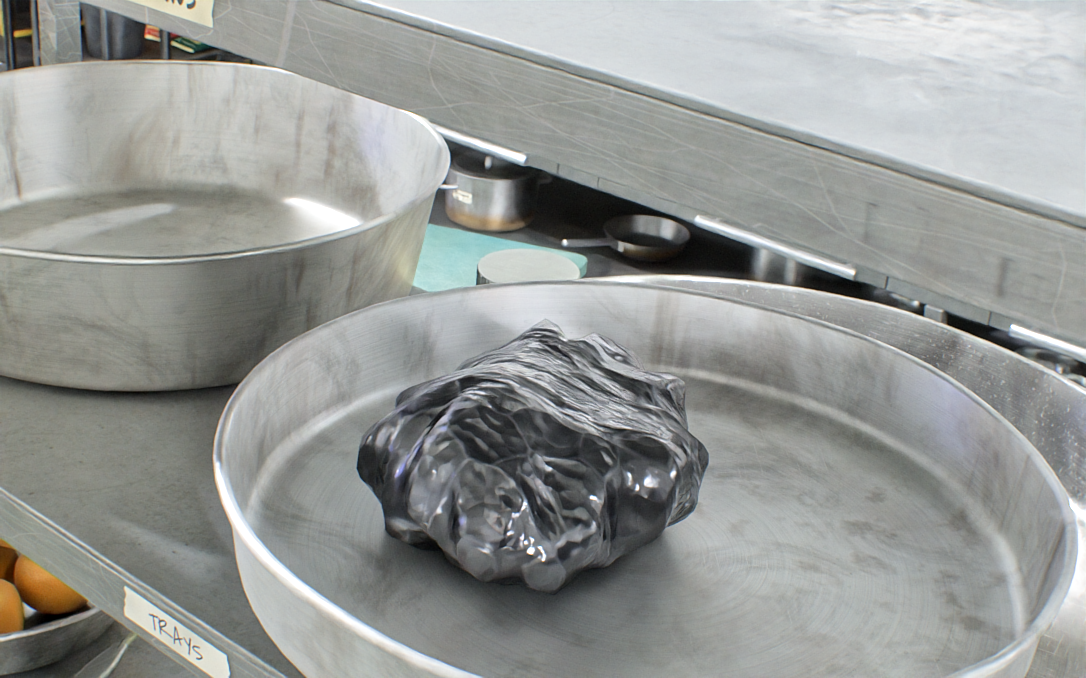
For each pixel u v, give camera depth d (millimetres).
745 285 1114
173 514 914
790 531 813
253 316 1033
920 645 728
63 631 1316
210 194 1388
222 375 1050
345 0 612
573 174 3813
